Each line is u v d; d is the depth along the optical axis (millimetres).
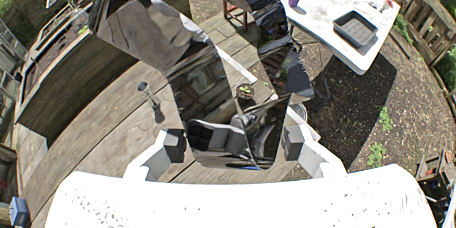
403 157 1222
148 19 74
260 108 154
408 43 1919
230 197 65
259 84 642
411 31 1813
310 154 95
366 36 844
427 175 890
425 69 1692
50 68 1033
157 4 66
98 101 651
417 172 1058
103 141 577
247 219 58
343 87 1553
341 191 62
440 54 1382
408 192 52
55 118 1357
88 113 630
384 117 1397
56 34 1341
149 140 573
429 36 1447
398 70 1650
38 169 523
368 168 1230
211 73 91
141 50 95
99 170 532
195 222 57
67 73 1217
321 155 88
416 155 1208
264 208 60
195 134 112
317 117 1440
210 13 2053
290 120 583
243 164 94
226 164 103
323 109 1468
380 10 998
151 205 61
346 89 1543
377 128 1366
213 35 1869
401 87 1549
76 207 55
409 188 53
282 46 190
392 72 1640
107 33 80
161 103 628
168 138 104
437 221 818
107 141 576
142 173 82
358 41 750
